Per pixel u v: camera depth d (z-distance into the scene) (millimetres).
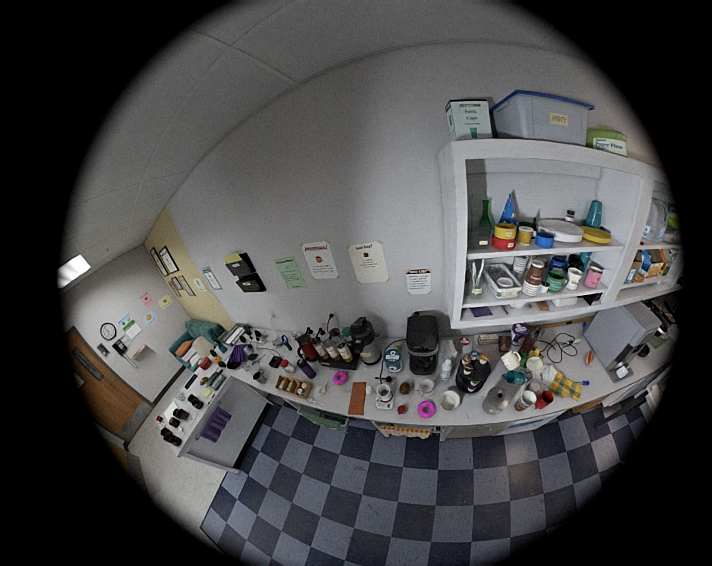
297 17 177
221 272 1466
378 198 834
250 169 845
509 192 658
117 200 451
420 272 1018
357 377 1140
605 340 580
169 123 333
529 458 719
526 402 641
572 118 246
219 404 1101
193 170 885
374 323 1352
